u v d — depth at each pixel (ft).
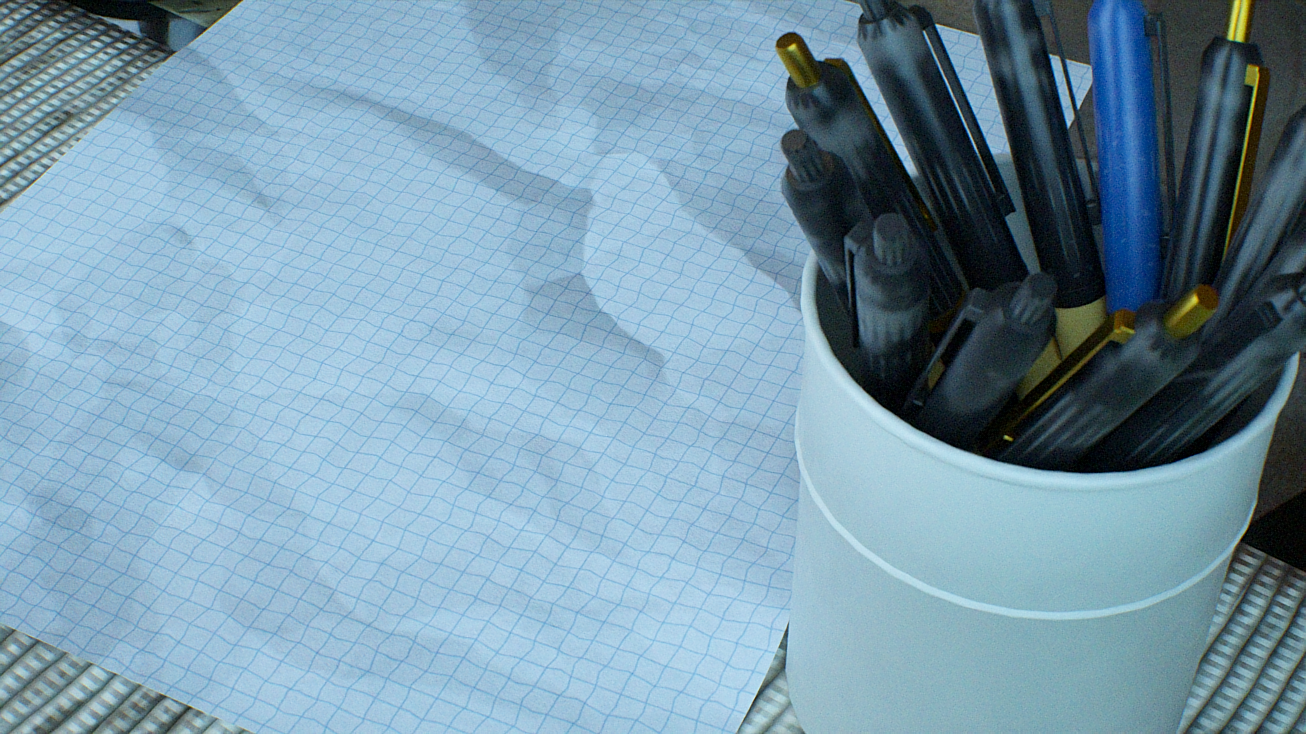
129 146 1.709
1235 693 1.309
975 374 0.995
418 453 1.455
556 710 1.295
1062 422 1.015
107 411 1.480
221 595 1.357
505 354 1.529
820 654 1.222
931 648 1.137
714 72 1.805
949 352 1.209
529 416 1.483
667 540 1.400
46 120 1.740
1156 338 0.944
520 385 1.505
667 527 1.408
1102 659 1.128
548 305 1.570
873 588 1.141
